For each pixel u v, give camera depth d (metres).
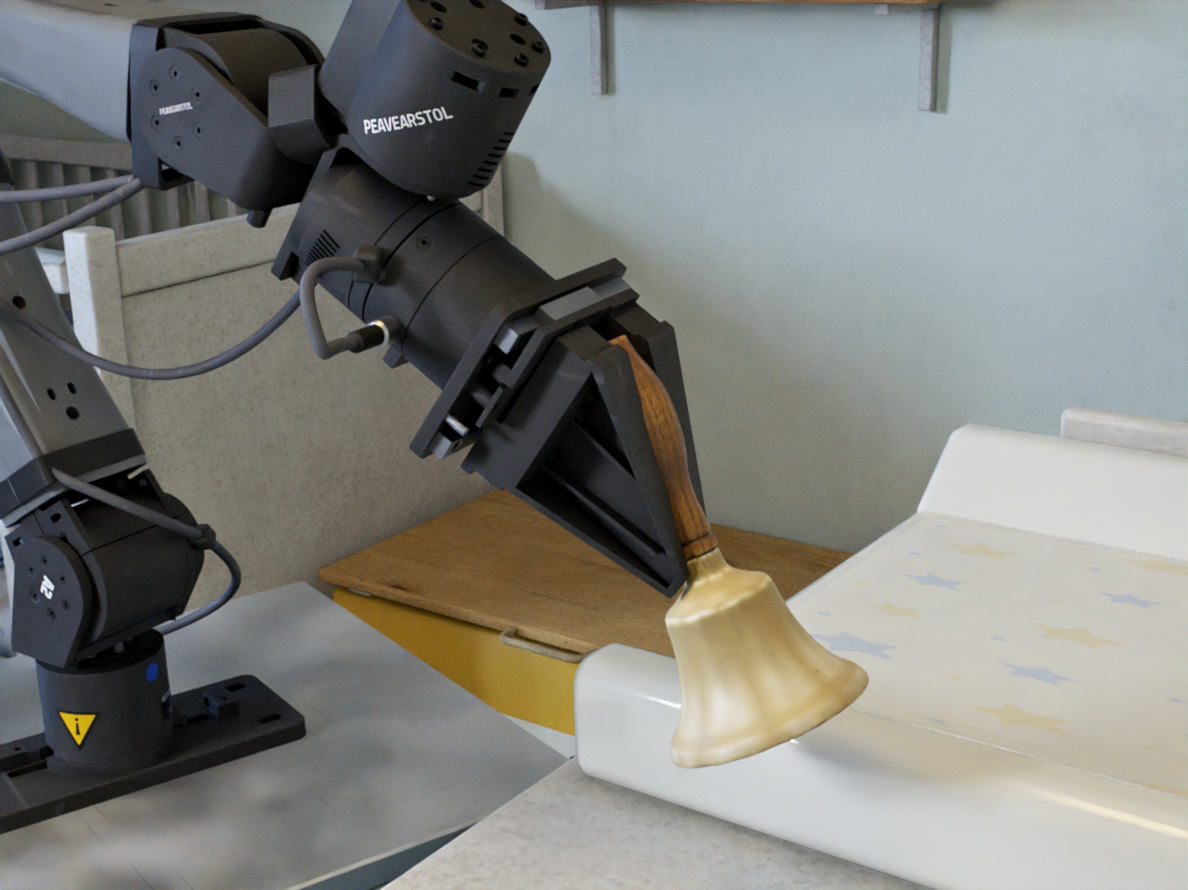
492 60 0.601
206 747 0.868
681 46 2.286
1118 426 1.075
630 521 0.642
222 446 2.137
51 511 0.800
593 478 0.645
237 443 2.158
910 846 0.683
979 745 0.680
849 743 0.693
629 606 2.118
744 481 2.414
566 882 0.704
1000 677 0.828
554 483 0.652
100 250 1.920
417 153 0.617
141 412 2.021
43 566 0.802
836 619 0.901
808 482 2.350
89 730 0.835
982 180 2.084
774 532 2.406
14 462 0.802
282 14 2.705
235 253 2.094
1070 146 2.008
